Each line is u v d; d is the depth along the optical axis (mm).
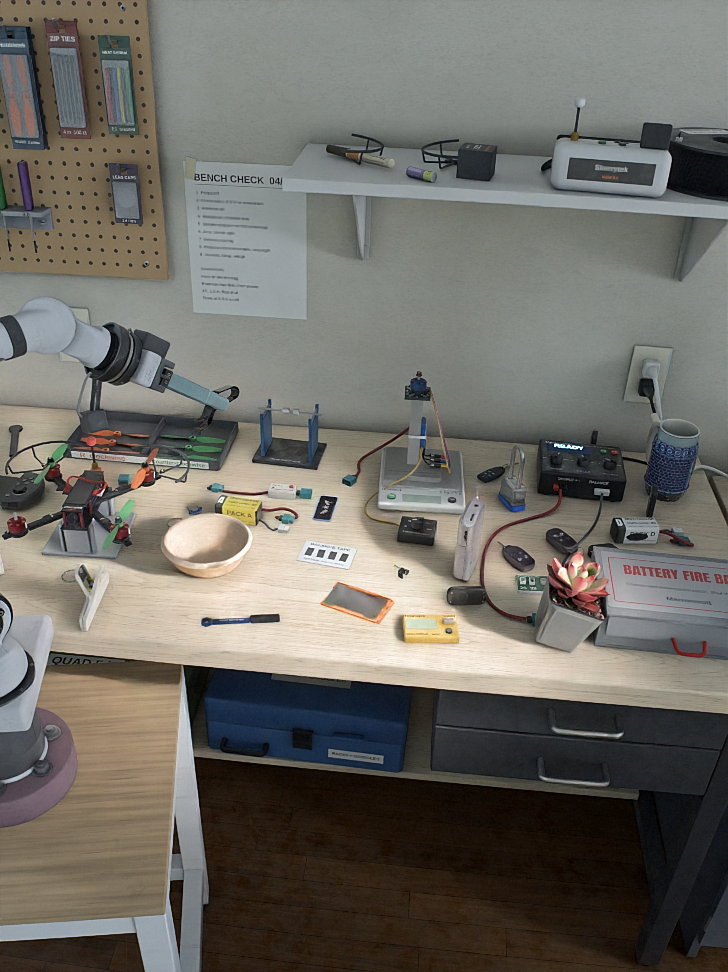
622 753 1304
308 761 1777
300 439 1723
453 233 1543
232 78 1440
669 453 1518
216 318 1674
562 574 1188
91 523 1369
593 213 1500
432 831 1867
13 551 1397
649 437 1619
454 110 1434
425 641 1247
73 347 974
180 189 1548
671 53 1355
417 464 1557
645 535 1453
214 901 1716
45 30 1405
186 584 1343
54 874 1063
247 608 1301
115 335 1005
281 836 1845
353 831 1861
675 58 1358
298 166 1339
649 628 1216
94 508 1400
